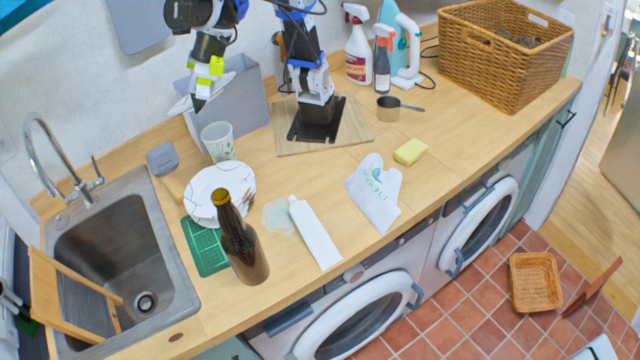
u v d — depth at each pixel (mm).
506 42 796
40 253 624
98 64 726
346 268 685
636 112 1429
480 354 1273
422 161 834
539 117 931
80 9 608
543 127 1100
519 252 1607
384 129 931
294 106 1023
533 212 1652
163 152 940
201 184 773
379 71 992
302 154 887
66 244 776
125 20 675
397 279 947
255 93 904
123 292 904
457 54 992
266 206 777
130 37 709
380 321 1152
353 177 783
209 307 609
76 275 729
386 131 924
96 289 782
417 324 1429
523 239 1661
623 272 1356
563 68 1037
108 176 902
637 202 1581
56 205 830
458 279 1559
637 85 1352
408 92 1052
